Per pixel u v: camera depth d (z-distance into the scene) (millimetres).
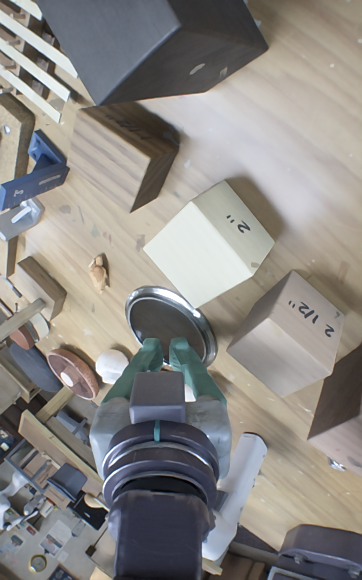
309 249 210
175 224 195
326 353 188
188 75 135
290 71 154
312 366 184
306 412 304
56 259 387
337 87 147
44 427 1462
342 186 175
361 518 365
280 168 189
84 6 94
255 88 169
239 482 327
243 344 205
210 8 104
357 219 181
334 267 207
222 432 175
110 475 150
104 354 406
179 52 104
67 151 275
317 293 220
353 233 187
